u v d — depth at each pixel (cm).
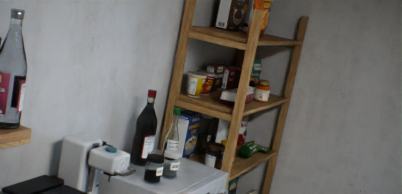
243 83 236.8
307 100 306.6
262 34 261.7
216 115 244.1
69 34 181.9
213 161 253.2
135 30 217.0
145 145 220.5
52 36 174.8
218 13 267.7
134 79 225.7
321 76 302.2
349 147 299.6
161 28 234.7
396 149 289.6
